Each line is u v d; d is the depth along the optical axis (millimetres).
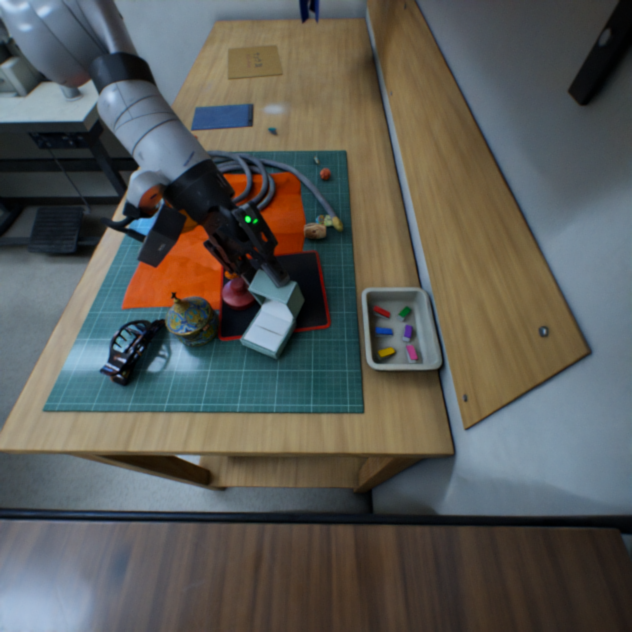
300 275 535
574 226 209
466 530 147
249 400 425
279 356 459
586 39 200
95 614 134
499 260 291
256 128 804
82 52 313
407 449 392
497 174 294
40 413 424
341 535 147
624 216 174
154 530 150
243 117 829
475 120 342
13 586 139
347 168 706
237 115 835
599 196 190
